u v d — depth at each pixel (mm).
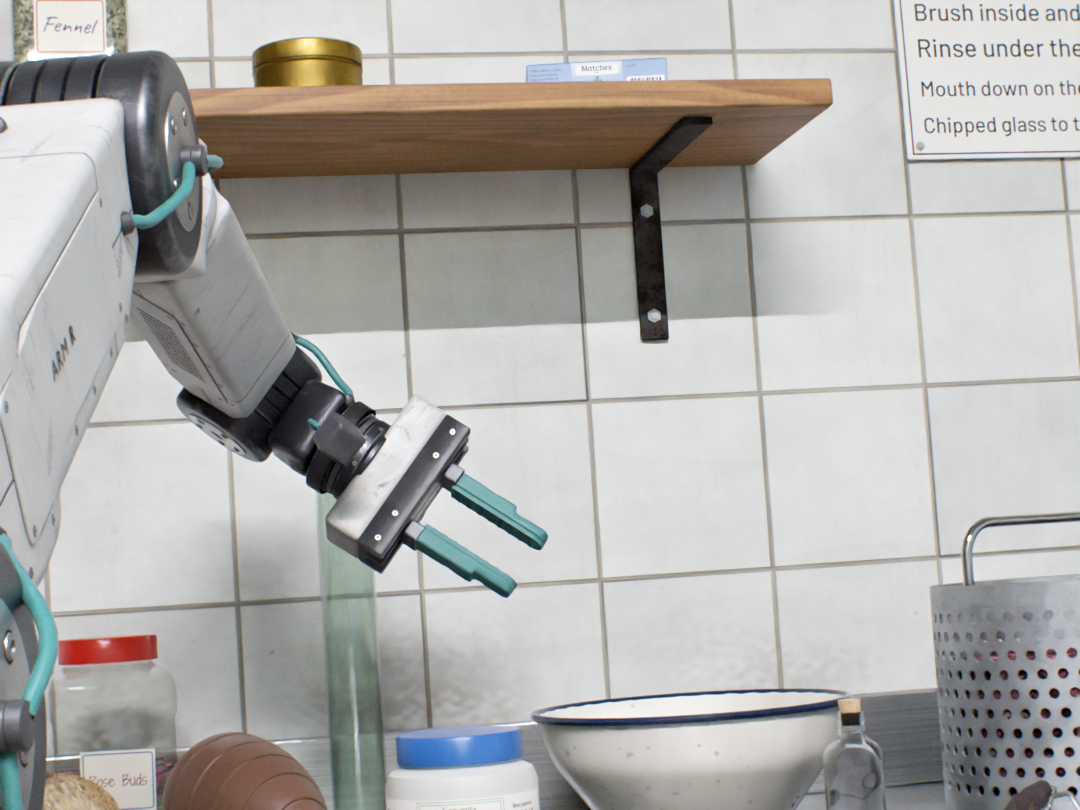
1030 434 1692
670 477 1628
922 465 1670
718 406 1642
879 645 1647
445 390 1600
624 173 1646
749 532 1636
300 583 1562
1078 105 1725
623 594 1611
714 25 1675
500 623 1589
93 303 805
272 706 1549
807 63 1687
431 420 1337
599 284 1633
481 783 1203
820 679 1635
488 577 1315
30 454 682
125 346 1555
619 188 1644
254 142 1458
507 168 1613
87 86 897
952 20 1711
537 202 1630
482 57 1633
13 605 595
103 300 822
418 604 1578
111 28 1443
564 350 1622
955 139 1700
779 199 1670
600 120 1462
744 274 1657
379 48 1618
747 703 1511
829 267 1672
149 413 1553
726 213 1660
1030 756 1334
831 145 1684
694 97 1439
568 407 1618
